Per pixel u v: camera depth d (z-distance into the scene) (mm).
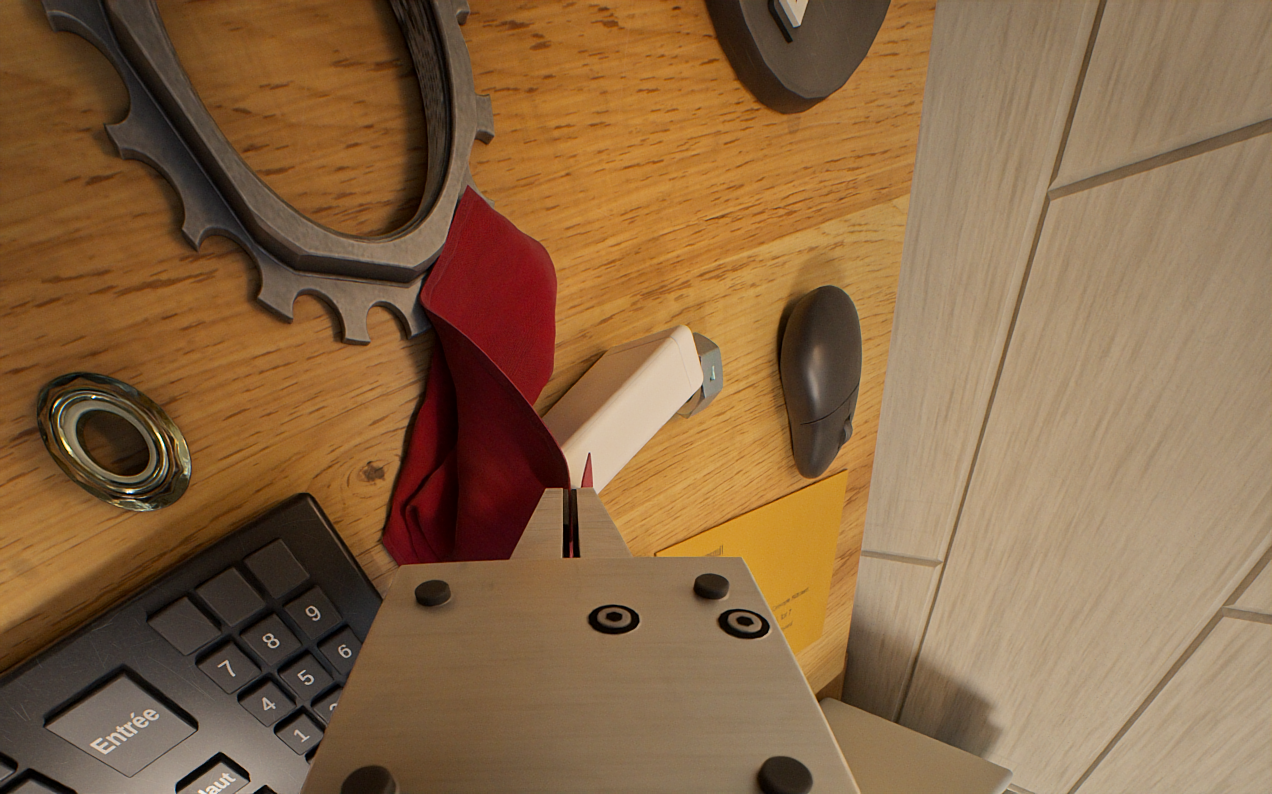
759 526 331
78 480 133
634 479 257
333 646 198
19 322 117
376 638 68
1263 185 191
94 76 103
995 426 328
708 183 195
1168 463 270
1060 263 254
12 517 135
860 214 245
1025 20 211
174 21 105
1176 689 333
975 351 310
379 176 141
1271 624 274
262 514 164
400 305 158
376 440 181
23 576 143
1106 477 297
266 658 184
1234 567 273
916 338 331
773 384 275
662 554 294
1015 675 428
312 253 129
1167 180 210
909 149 240
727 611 70
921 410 359
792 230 228
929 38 212
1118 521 305
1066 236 246
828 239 242
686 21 160
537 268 167
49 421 120
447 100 128
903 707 560
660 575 77
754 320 245
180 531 161
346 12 119
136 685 162
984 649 438
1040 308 272
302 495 164
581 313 197
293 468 171
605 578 77
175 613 157
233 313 140
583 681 61
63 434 123
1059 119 223
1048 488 326
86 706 156
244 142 122
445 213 140
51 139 105
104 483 133
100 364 130
